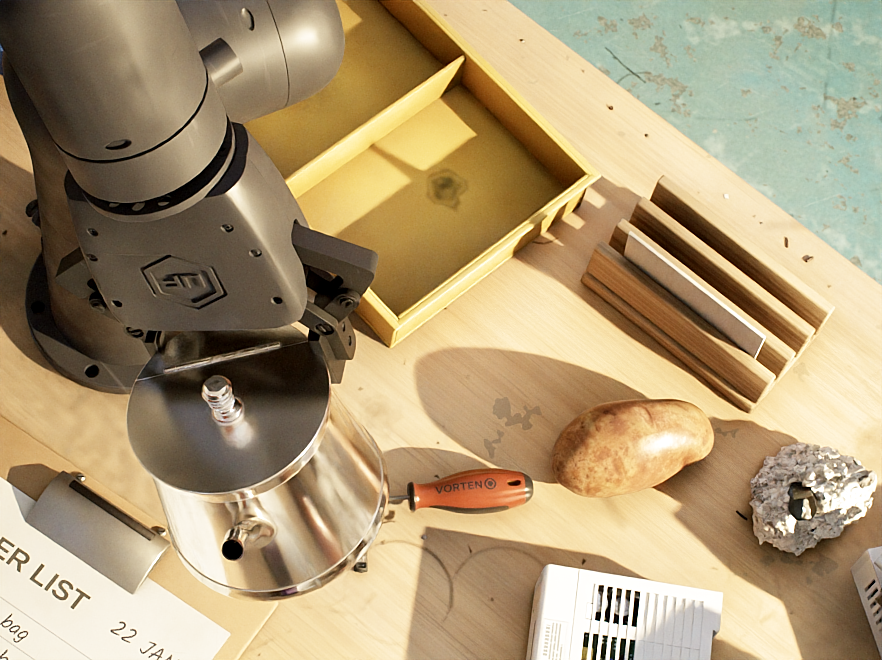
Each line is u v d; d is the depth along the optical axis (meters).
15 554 1.206
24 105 1.012
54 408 1.254
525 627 1.229
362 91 1.374
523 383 1.299
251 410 1.014
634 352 1.318
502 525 1.256
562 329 1.319
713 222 1.314
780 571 1.264
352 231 1.327
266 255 0.948
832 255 1.367
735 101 2.424
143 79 0.859
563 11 2.451
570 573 1.209
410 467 1.265
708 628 1.204
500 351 1.307
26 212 1.277
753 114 2.419
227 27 1.021
